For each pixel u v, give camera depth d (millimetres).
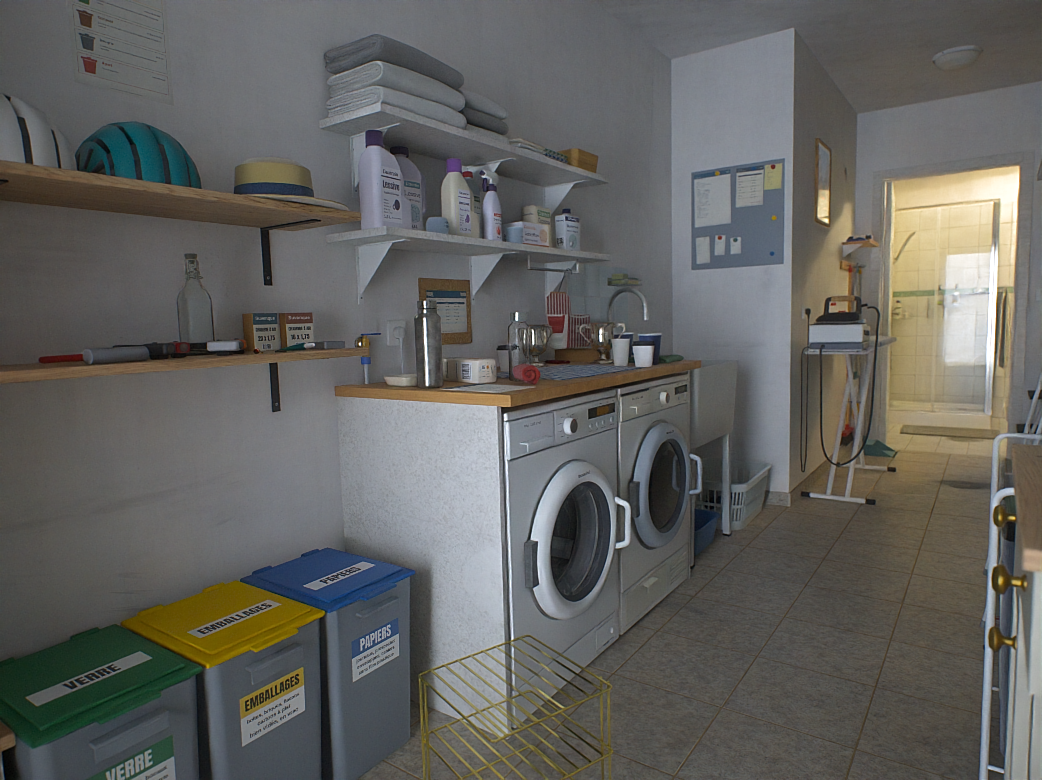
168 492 1603
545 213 2663
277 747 1411
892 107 4954
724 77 3742
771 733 1738
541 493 1839
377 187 1855
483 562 1730
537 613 1829
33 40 1349
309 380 1922
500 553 1694
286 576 1677
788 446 3742
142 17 1516
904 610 2424
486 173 2246
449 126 1996
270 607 1494
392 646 1671
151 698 1160
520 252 2397
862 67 4119
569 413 1922
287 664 1389
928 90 4590
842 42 3726
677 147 3935
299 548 1914
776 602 2522
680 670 2059
